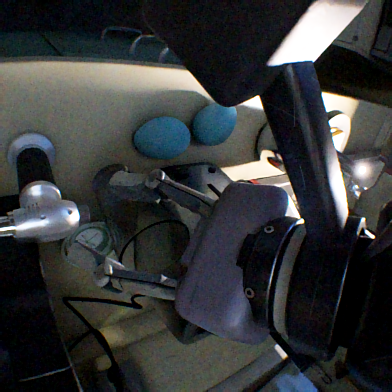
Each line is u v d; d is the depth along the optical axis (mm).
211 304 80
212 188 404
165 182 139
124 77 321
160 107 374
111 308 581
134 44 540
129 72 320
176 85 368
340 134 657
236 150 517
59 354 173
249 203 94
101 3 952
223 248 89
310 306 63
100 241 440
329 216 53
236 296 78
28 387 144
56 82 278
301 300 65
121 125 356
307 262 67
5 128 271
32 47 447
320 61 1599
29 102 272
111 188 167
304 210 56
